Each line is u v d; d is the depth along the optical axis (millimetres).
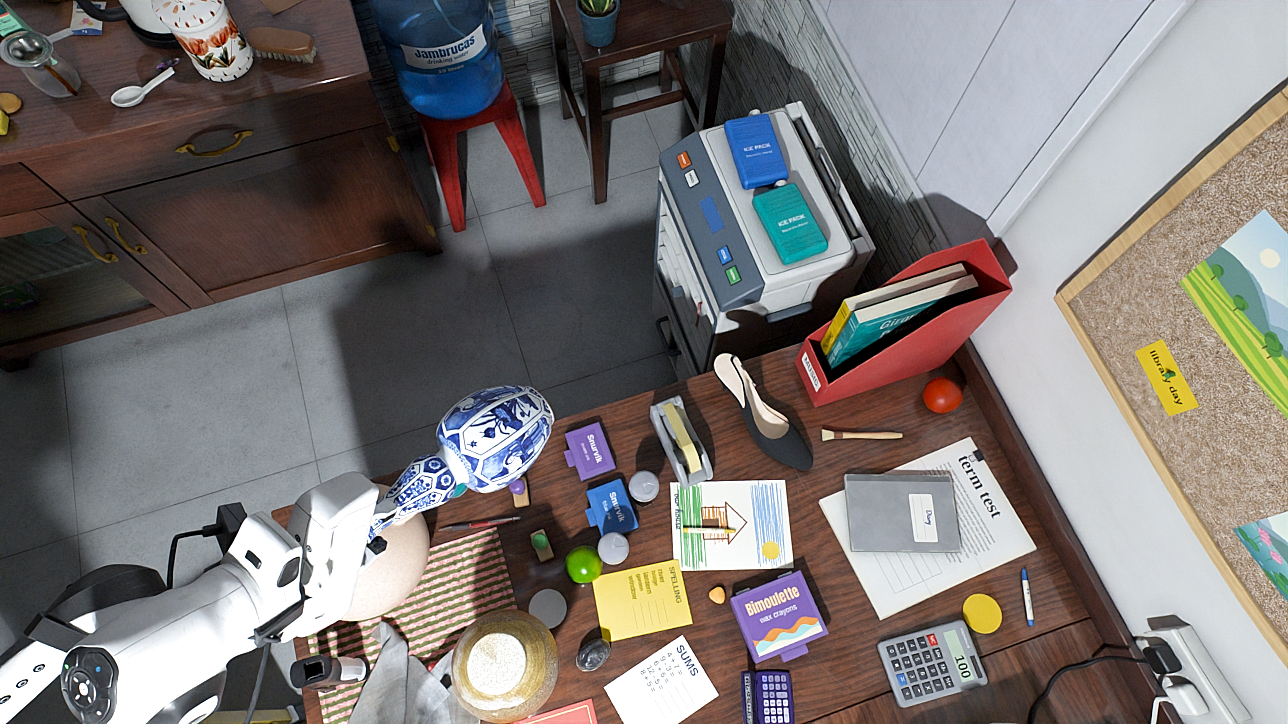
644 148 2611
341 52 1730
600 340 2364
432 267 2448
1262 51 833
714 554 1398
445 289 2421
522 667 1116
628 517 1403
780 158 1580
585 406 2289
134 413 2275
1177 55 914
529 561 1394
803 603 1342
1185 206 945
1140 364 1087
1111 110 1020
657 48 1998
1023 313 1316
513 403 1028
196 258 2105
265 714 1789
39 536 2151
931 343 1363
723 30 2018
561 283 2431
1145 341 1066
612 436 1476
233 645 780
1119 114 1010
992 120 1229
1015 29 1125
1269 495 963
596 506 1409
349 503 848
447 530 1405
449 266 2450
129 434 2252
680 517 1421
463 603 1364
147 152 1740
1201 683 1145
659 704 1311
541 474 1449
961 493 1439
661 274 2053
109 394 2295
